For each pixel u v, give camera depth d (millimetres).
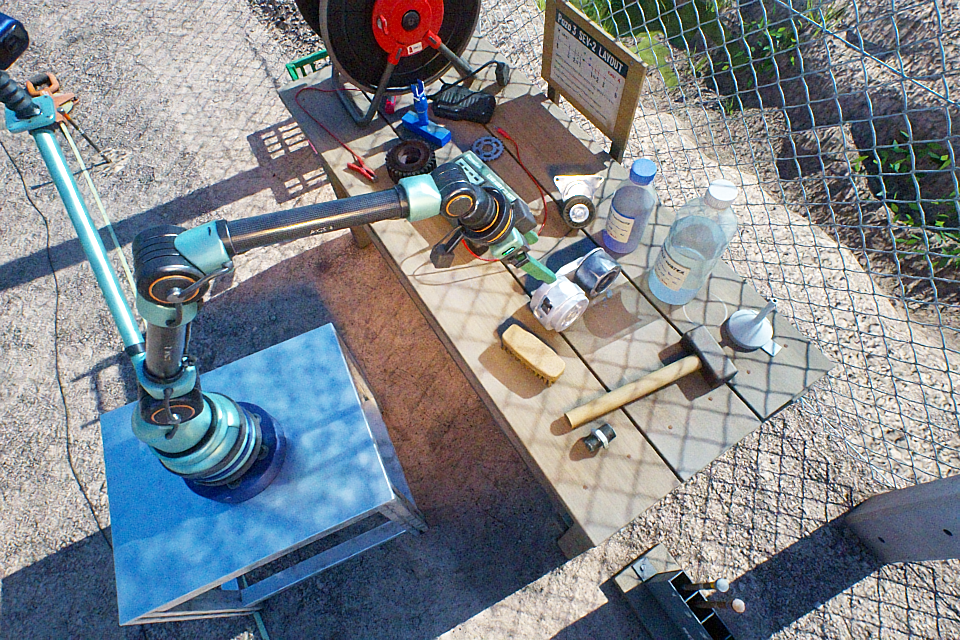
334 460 959
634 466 803
